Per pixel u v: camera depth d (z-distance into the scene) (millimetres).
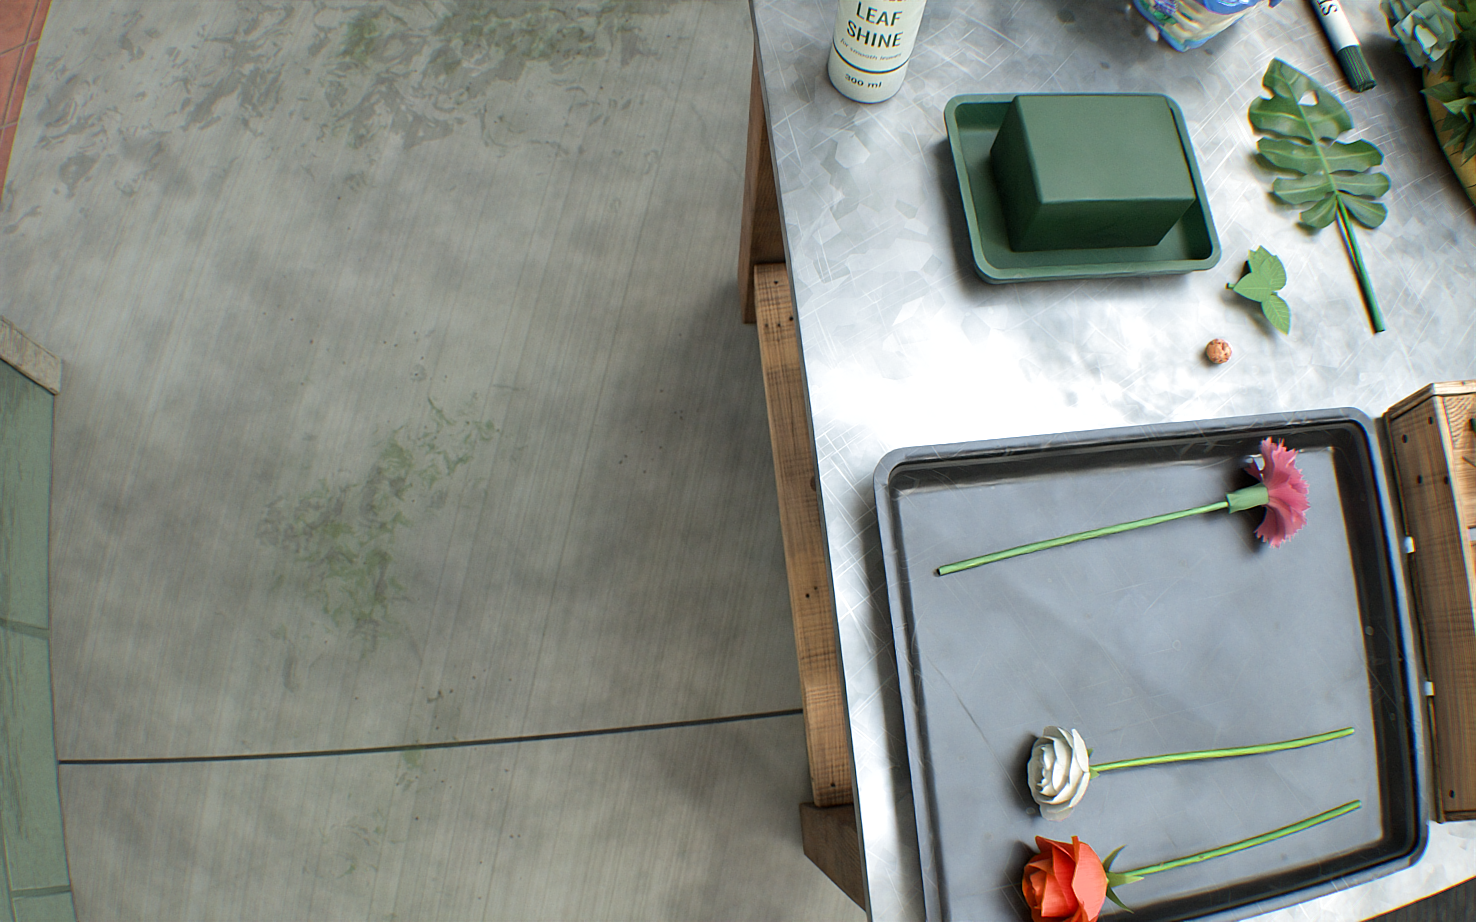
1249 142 772
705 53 1784
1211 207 758
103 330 1663
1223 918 615
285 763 1530
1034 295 738
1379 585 677
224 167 1727
